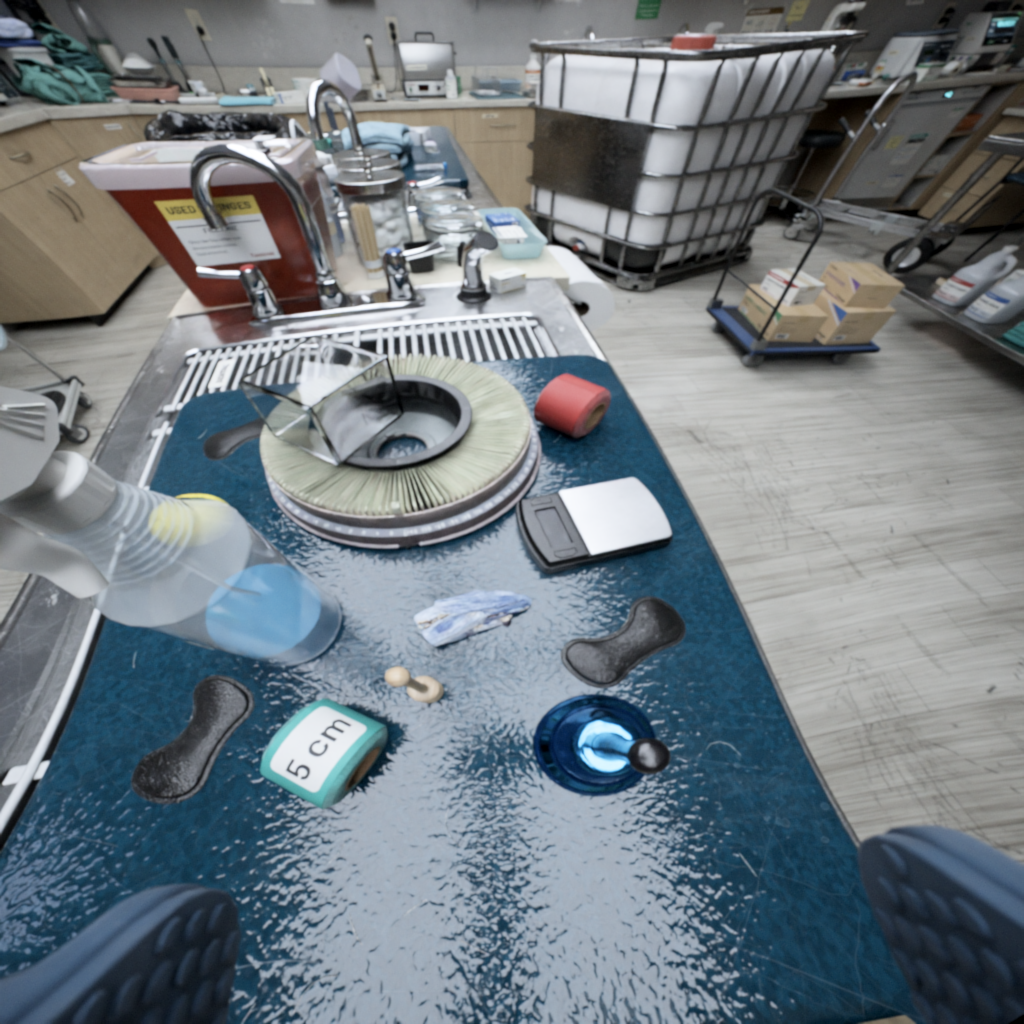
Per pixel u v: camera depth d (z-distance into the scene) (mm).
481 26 2542
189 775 258
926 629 1192
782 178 3590
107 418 1813
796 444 1684
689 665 312
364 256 707
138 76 2375
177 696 294
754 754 269
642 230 2130
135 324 2340
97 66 2350
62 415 1590
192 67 2535
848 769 972
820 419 1781
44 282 2067
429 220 731
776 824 244
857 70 2878
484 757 273
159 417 542
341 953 212
